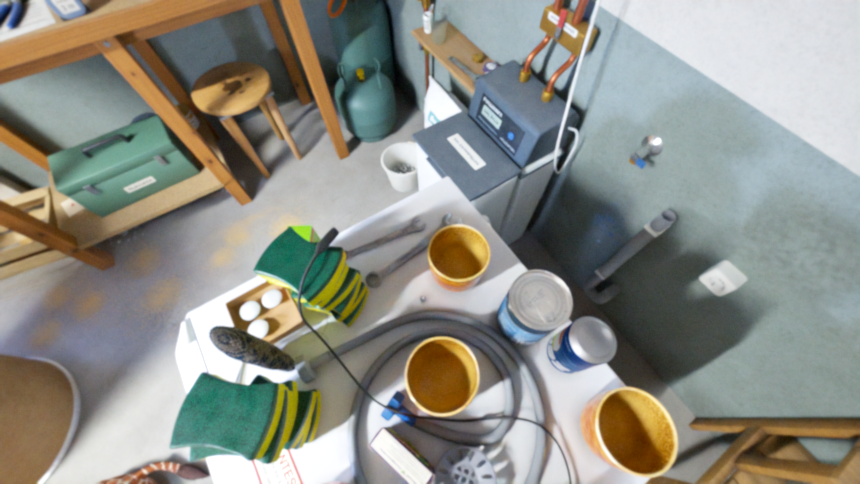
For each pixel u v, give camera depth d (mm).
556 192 1306
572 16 848
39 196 1468
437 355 529
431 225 649
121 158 1318
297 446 437
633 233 1081
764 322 861
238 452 317
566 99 1041
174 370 1325
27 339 1371
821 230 668
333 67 1987
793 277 753
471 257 606
